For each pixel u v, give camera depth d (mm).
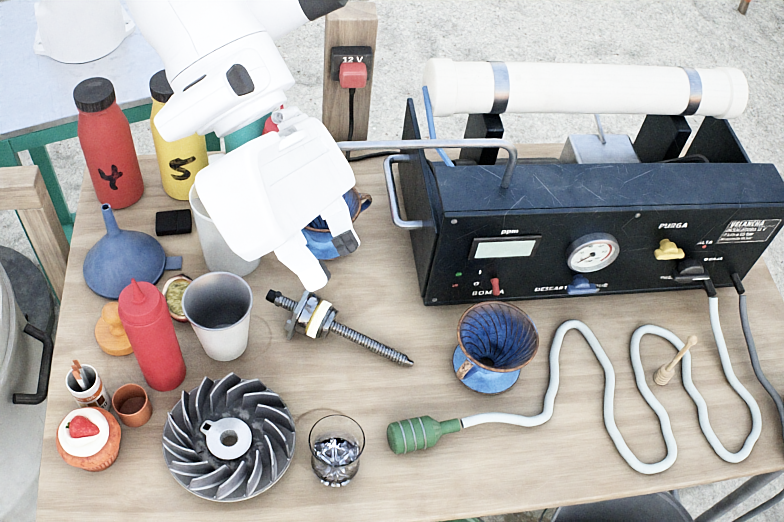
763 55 2791
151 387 872
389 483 830
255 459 817
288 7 599
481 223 836
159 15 515
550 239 878
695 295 1035
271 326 943
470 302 972
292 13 606
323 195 587
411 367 925
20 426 1005
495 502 827
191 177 1020
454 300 964
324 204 582
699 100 952
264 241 492
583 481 850
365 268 1012
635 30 2776
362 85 998
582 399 918
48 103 1122
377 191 1100
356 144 769
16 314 991
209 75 501
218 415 847
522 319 892
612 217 857
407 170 1020
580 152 1012
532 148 1189
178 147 967
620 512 1375
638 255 932
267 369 905
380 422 876
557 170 878
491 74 906
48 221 1001
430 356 937
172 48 527
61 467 800
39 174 964
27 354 1038
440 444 865
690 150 1140
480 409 898
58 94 1136
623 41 2717
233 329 835
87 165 978
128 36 1240
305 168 578
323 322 904
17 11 1272
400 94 2393
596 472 858
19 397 961
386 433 868
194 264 991
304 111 2304
